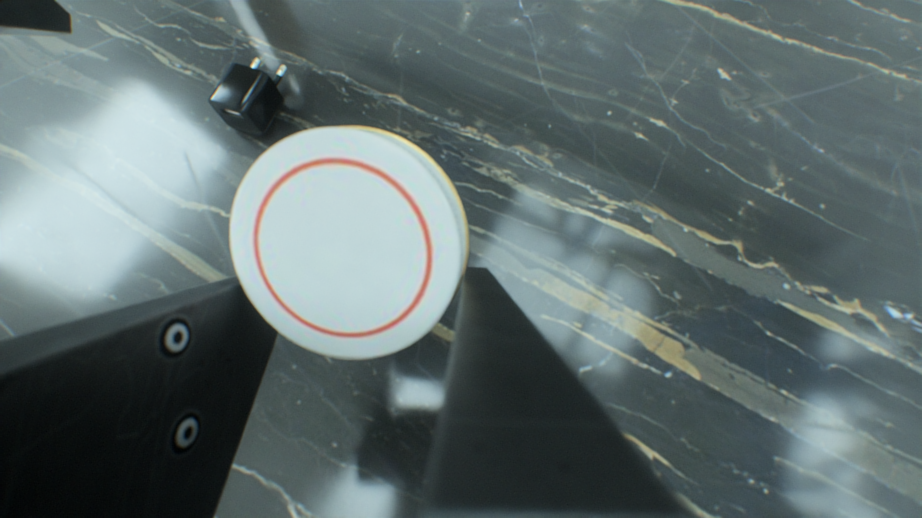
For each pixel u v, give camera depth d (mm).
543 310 211
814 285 214
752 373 199
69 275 220
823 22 276
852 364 200
